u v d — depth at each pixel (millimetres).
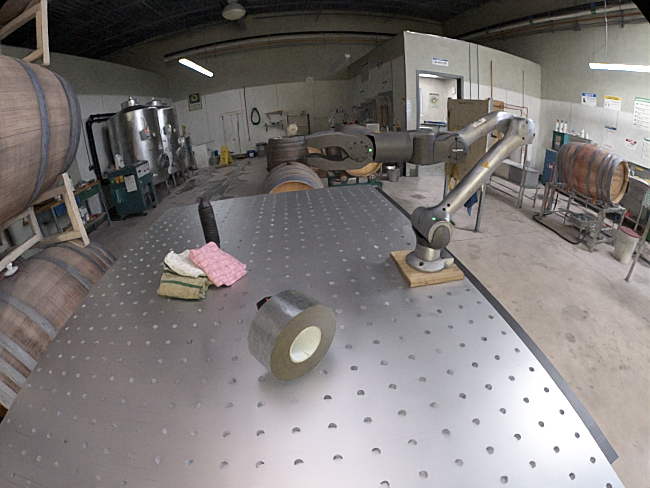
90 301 632
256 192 4815
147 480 253
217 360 466
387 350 468
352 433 336
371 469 285
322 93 8305
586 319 1479
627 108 2396
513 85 4366
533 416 297
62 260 864
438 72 4218
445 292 596
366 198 1212
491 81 4275
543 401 313
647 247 2236
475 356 427
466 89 4412
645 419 667
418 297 591
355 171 3304
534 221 3127
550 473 211
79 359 439
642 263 1937
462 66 4170
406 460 289
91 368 423
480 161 566
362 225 952
